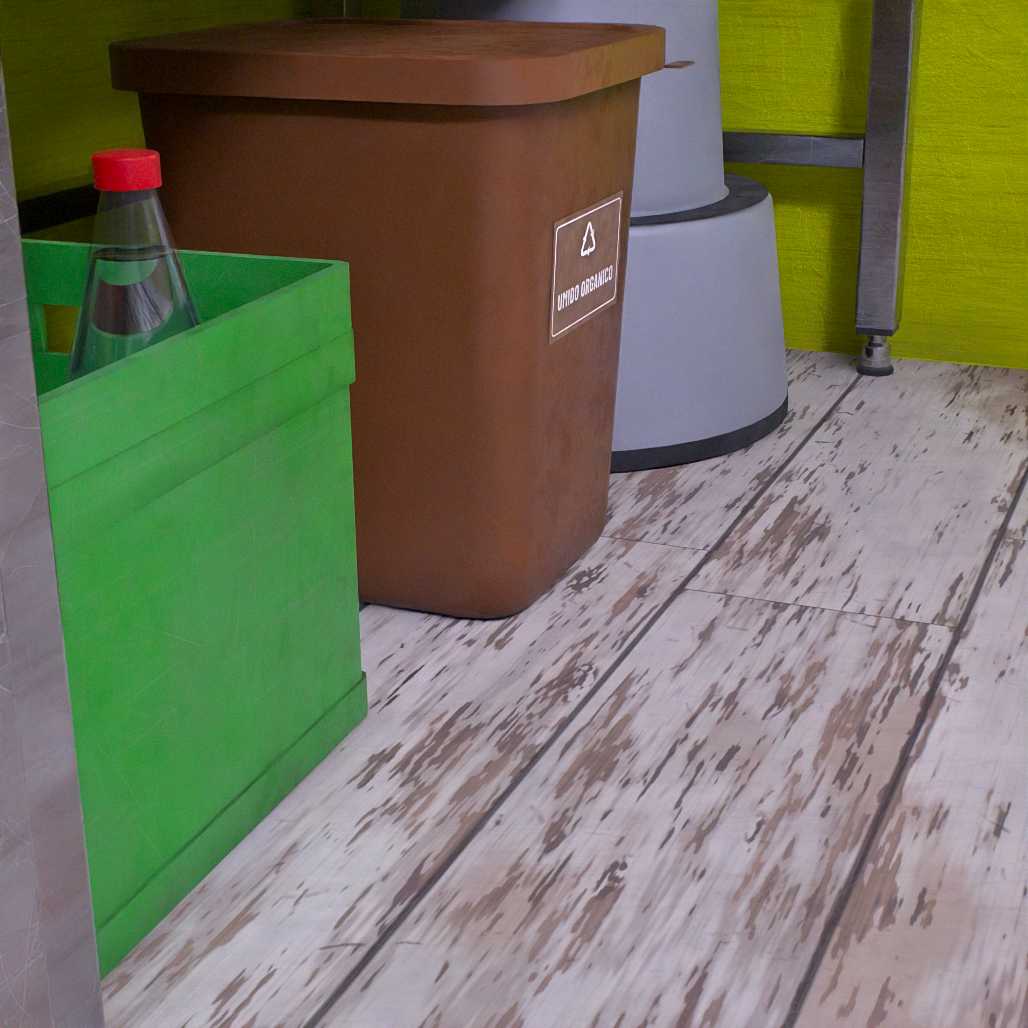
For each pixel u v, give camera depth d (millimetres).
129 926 789
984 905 832
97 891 764
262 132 1073
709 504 1370
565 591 1205
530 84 998
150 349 762
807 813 916
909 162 1656
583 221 1126
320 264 933
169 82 1068
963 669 1080
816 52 1714
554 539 1183
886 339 1717
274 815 919
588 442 1215
